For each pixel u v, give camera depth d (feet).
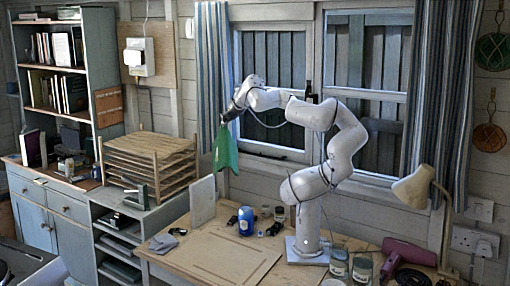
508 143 4.219
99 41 7.024
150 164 5.909
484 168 4.393
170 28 6.469
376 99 4.906
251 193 6.380
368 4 4.707
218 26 5.784
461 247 4.589
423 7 4.296
